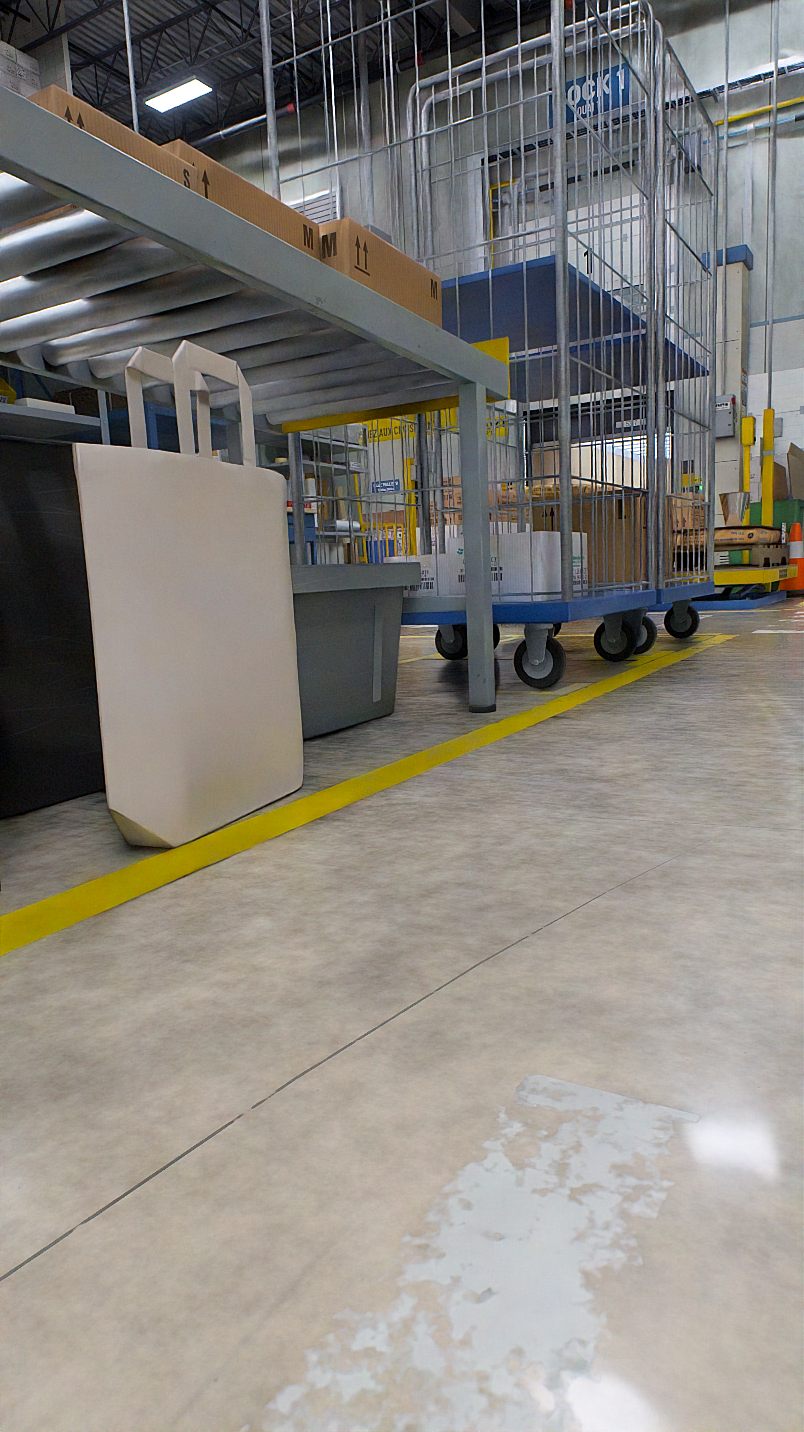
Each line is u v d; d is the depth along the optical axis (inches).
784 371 508.98
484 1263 14.34
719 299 268.75
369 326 54.01
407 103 105.76
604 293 84.37
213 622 39.85
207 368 39.38
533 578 82.78
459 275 599.43
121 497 34.96
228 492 40.86
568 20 538.76
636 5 91.80
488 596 69.26
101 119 44.65
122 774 36.03
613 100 533.46
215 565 40.14
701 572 195.16
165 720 37.02
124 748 35.96
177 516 37.51
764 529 200.88
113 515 34.80
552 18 70.36
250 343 57.25
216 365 40.04
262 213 57.37
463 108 579.48
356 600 64.77
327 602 61.69
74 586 46.39
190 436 38.24
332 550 354.73
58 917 30.40
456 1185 16.19
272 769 44.69
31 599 44.25
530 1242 14.74
